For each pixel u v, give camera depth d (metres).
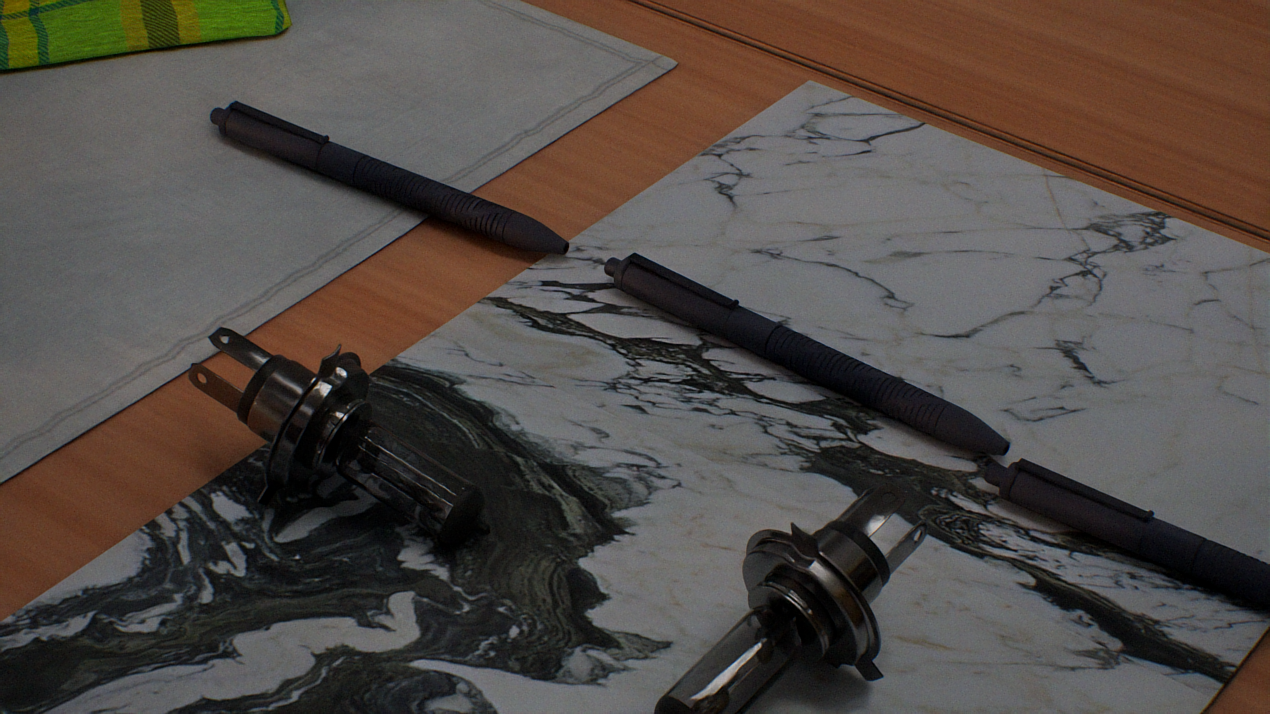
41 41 0.850
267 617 0.614
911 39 0.896
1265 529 0.660
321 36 0.876
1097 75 0.879
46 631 0.606
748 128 0.831
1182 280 0.763
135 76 0.846
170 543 0.636
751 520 0.654
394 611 0.618
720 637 0.615
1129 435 0.693
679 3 0.912
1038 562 0.644
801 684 0.601
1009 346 0.728
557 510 0.654
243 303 0.732
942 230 0.782
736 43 0.888
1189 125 0.851
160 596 0.618
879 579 0.594
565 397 0.697
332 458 0.643
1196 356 0.728
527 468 0.669
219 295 0.735
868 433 0.689
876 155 0.820
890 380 0.692
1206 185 0.817
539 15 0.897
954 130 0.841
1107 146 0.836
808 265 0.761
